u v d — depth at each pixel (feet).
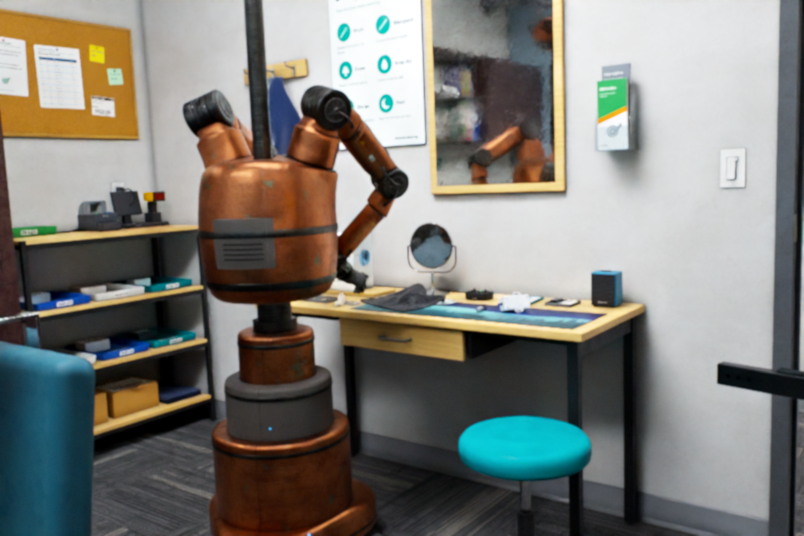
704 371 7.741
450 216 9.377
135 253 12.666
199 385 12.832
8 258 9.499
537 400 8.949
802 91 7.012
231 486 6.636
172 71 12.271
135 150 12.588
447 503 8.969
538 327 6.986
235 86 11.422
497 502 8.943
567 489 8.836
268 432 6.597
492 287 9.135
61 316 10.266
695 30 7.402
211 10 11.540
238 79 11.364
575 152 8.295
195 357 12.806
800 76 7.011
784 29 6.905
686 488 7.999
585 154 8.229
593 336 7.123
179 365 13.104
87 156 11.899
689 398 7.866
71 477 3.915
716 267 7.549
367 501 7.135
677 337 7.866
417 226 9.698
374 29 9.686
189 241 12.531
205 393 12.759
